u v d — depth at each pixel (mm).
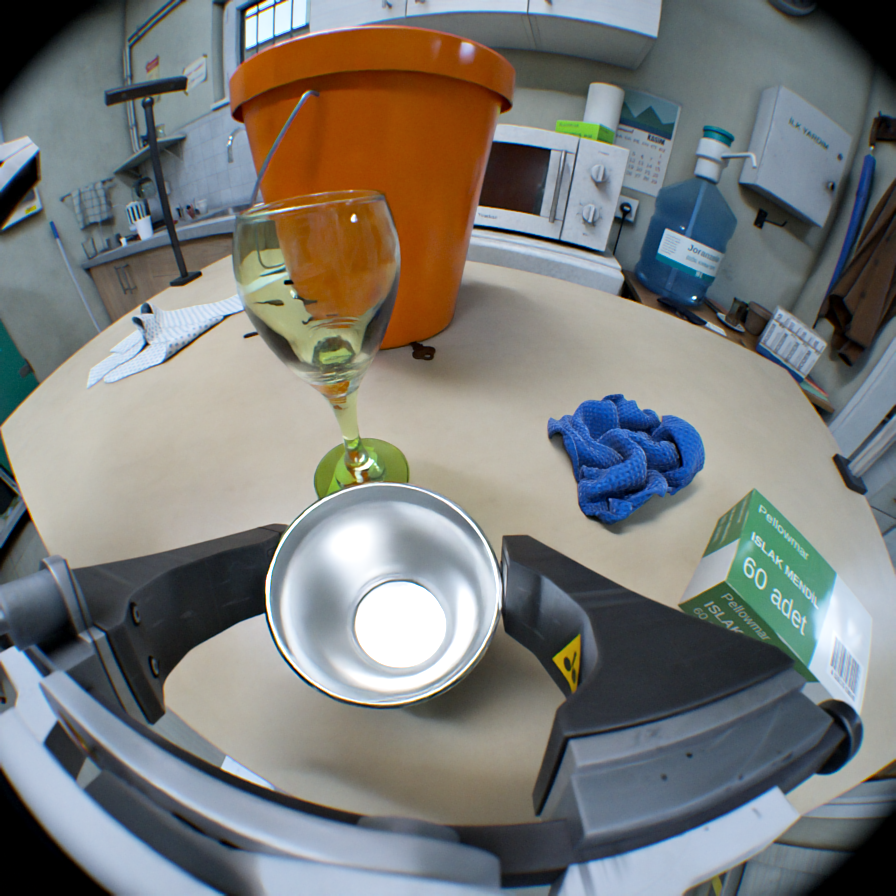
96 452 194
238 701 107
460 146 177
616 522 196
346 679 79
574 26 316
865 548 167
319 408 250
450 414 255
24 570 573
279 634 76
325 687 67
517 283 479
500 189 590
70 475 171
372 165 164
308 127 134
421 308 286
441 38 95
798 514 202
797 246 605
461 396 270
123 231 1080
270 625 76
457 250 265
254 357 298
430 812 84
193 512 175
